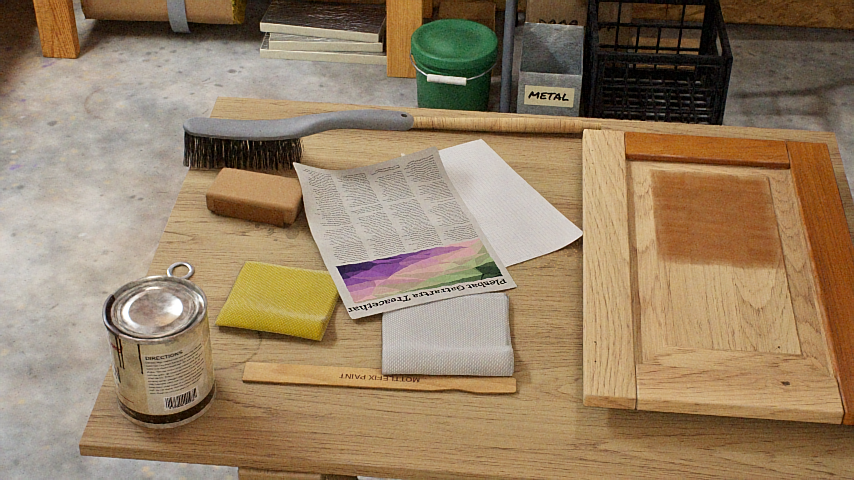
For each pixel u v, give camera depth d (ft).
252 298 5.404
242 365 5.141
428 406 4.981
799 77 11.540
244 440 4.833
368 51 11.607
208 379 4.902
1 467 7.905
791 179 6.001
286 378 5.070
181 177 10.245
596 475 4.725
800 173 5.984
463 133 6.429
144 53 11.701
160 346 4.653
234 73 11.459
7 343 8.751
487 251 5.705
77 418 8.228
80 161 10.393
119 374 4.794
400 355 5.111
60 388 8.431
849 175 10.393
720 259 5.494
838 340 5.112
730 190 5.876
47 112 10.935
